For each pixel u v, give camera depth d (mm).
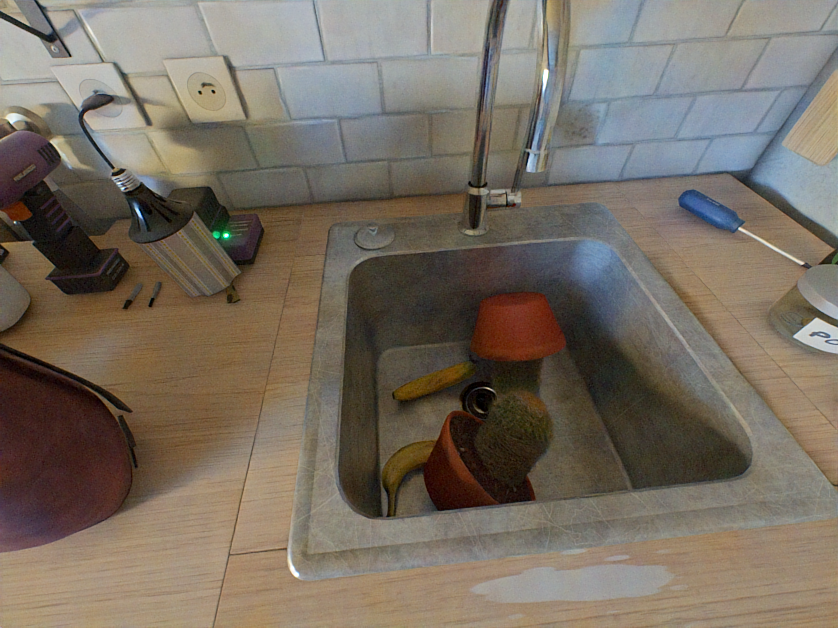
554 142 630
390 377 693
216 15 462
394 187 665
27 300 502
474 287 638
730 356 424
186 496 338
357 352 535
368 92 544
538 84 276
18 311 483
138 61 490
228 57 496
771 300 481
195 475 351
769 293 490
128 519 327
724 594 279
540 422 444
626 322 542
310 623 275
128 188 396
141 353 453
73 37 465
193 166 602
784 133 646
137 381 425
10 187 408
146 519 326
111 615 282
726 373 406
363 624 274
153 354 451
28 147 437
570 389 664
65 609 285
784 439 354
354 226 620
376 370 703
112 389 419
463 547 302
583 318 662
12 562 307
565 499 326
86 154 573
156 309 504
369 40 496
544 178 681
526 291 658
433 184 668
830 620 267
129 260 579
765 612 271
